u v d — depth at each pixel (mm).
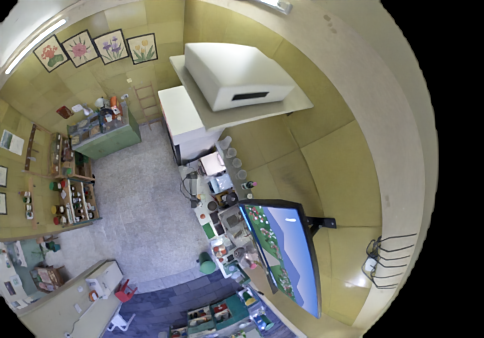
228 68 214
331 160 358
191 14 805
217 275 2010
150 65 1511
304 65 320
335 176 349
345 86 204
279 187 757
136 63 1354
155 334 1119
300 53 304
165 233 2209
